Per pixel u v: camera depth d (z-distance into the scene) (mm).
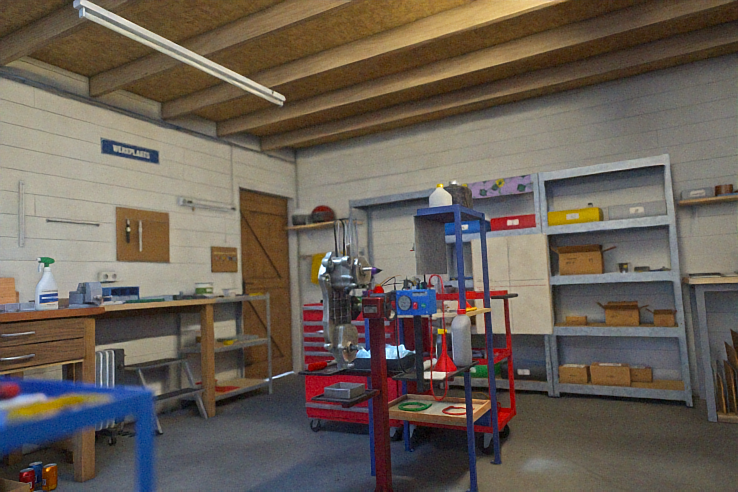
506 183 4207
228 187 4851
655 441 2865
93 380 2729
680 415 3360
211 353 3892
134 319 3882
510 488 2299
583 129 4306
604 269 4090
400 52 3514
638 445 2808
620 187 4150
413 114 4434
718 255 3813
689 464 2513
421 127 5051
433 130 4985
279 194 5507
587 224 3896
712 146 3858
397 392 2986
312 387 3281
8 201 3195
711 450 2697
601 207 4213
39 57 3386
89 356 2719
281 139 5162
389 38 3186
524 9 2777
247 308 5098
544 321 3996
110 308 3190
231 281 4793
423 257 2527
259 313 5217
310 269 5660
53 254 3402
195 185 4500
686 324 3894
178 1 2797
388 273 5171
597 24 3160
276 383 5079
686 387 3547
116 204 3824
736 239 3765
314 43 3329
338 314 1965
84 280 3570
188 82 3860
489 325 2653
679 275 3590
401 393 2955
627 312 3833
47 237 3378
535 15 3116
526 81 3962
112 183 3809
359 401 1888
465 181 4802
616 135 4180
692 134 3924
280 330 5518
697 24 3353
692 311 3813
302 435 3255
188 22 3013
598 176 4225
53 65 3516
